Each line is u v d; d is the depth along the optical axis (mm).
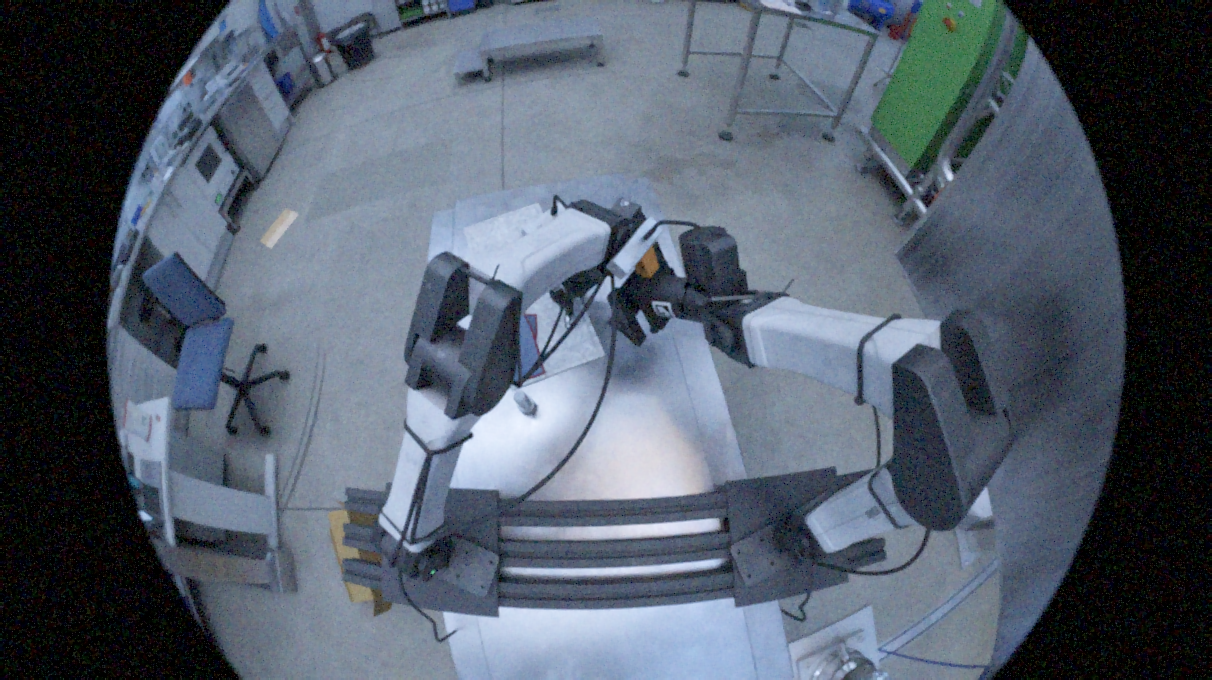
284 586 1002
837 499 325
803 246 1892
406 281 1760
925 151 1661
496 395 338
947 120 1428
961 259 272
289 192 2130
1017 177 183
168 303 933
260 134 2077
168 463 640
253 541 1132
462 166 2139
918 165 1772
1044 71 91
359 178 2135
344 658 965
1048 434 178
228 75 1587
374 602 893
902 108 1693
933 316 322
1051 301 174
